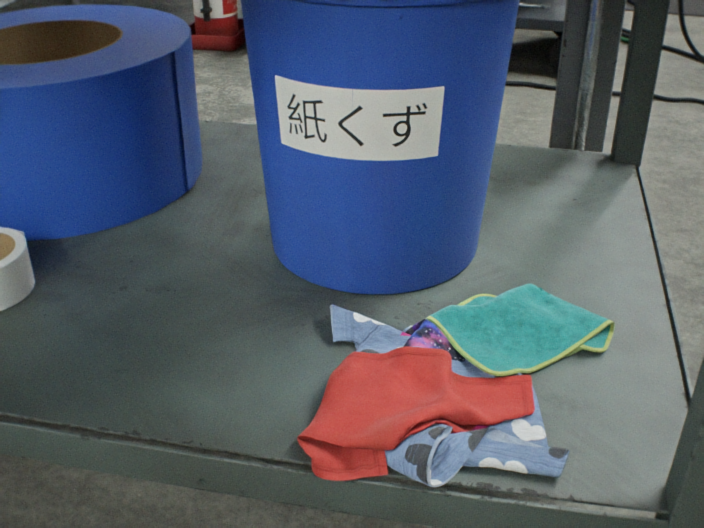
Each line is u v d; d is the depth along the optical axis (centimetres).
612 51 126.7
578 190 112.0
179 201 108.7
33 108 91.1
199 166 115.3
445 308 81.9
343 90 76.0
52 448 72.1
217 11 243.5
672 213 155.6
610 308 87.4
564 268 94.4
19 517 90.8
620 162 120.2
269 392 75.4
